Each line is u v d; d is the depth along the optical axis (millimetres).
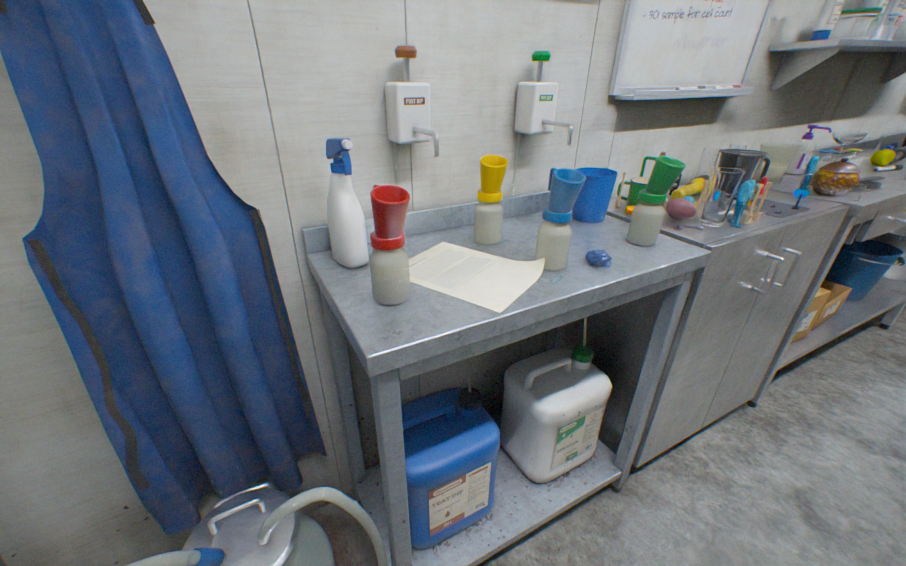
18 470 844
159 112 655
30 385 790
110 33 598
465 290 771
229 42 715
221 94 740
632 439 1240
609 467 1325
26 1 560
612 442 1441
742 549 1221
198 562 681
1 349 746
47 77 597
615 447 1434
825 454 1531
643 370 1143
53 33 574
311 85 803
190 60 700
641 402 1176
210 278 773
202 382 868
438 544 1104
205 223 741
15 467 839
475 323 671
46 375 795
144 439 862
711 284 1069
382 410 668
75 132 635
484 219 1130
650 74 1207
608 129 1238
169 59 646
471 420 1071
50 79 599
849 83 1813
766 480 1427
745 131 1594
